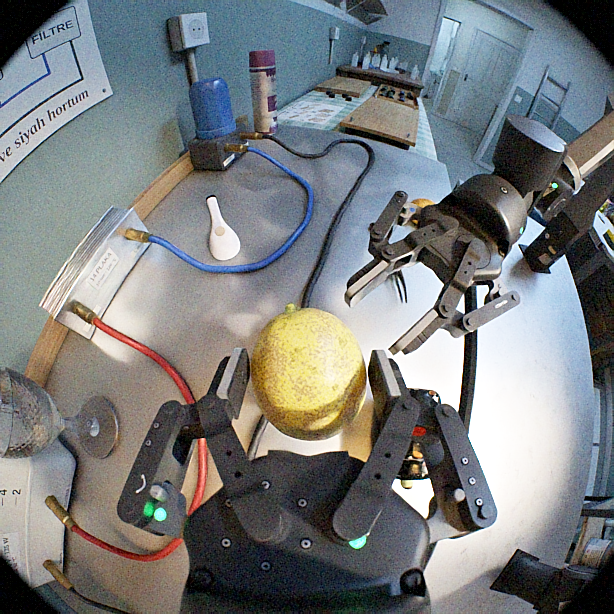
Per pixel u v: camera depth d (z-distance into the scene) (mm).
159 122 334
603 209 629
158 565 139
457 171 2034
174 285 309
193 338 276
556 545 119
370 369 135
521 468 207
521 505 179
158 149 372
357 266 334
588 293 1105
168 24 176
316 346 119
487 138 1882
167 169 388
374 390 124
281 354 119
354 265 334
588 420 222
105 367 248
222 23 274
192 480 201
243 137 431
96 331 269
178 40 216
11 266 161
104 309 282
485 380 269
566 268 396
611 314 825
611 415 790
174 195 404
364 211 390
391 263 159
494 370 275
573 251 1041
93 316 221
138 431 218
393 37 1293
